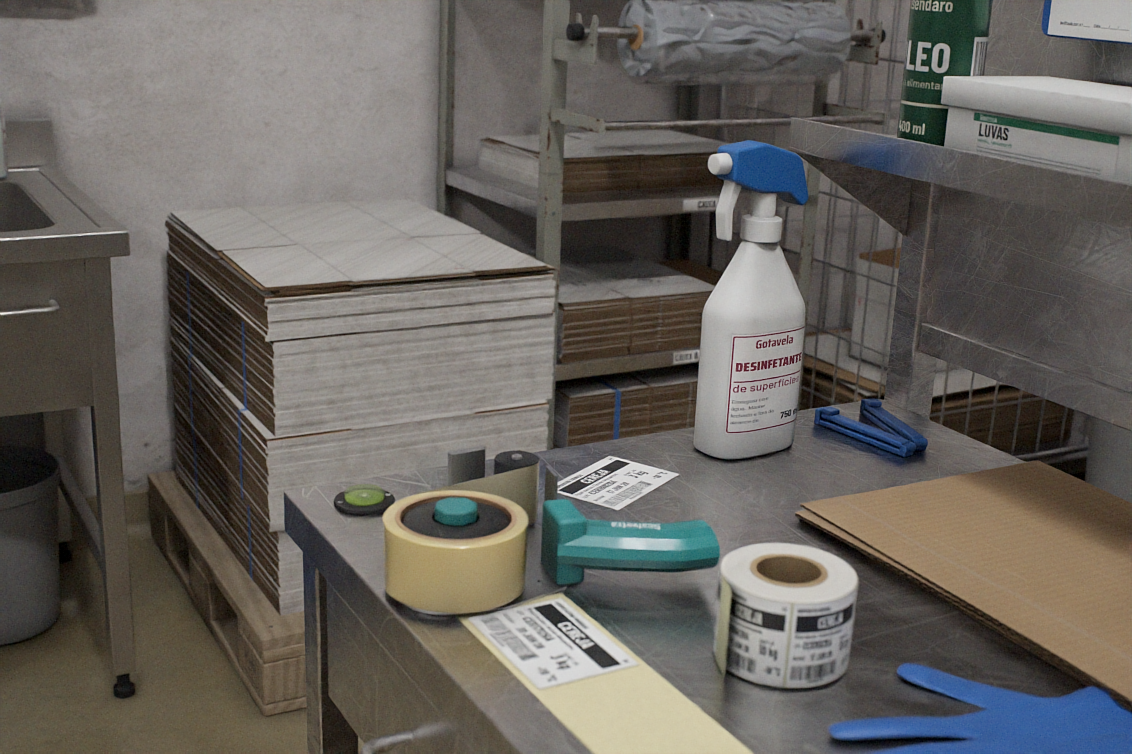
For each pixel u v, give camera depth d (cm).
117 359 279.4
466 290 227.3
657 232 335.8
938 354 131.6
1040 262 120.1
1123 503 111.2
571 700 80.3
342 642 101.2
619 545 93.2
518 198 269.1
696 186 287.9
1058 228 117.9
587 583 95.5
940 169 107.0
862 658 86.5
